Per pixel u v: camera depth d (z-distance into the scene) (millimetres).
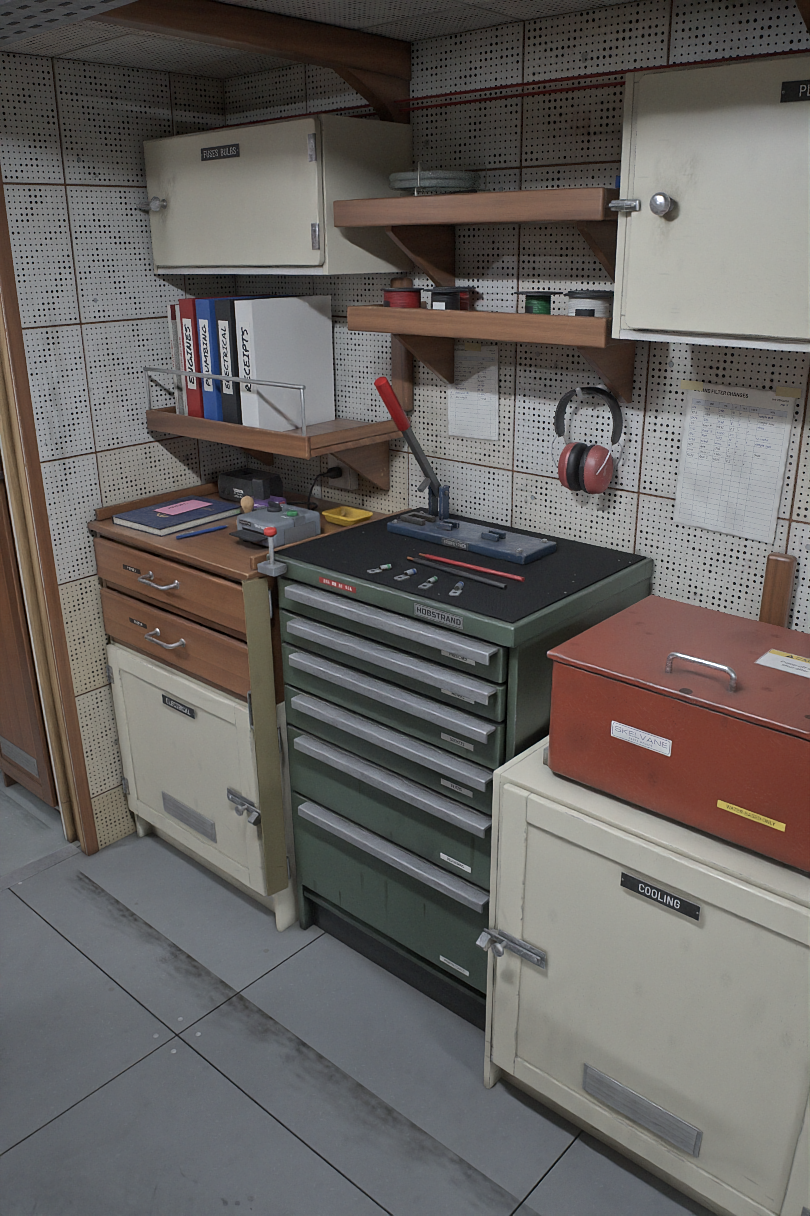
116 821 2603
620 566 1816
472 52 1828
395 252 2021
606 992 1526
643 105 1358
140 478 2407
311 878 2155
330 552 1915
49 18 1315
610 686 1421
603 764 1470
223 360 2143
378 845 1924
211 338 2148
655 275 1421
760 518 1704
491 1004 1748
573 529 1989
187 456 2500
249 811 2165
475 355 2026
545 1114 1771
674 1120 1497
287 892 2249
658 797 1417
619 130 1678
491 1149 1701
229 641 2032
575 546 1938
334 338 2297
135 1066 1884
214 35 1575
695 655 1460
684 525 1815
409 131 1966
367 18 1715
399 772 1842
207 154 2002
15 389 2101
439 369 2038
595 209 1463
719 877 1313
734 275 1342
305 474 2505
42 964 2159
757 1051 1356
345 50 1789
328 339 2252
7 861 2531
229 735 2147
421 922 1928
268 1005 2043
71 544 2302
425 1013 2018
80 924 2292
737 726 1295
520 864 1569
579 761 1501
